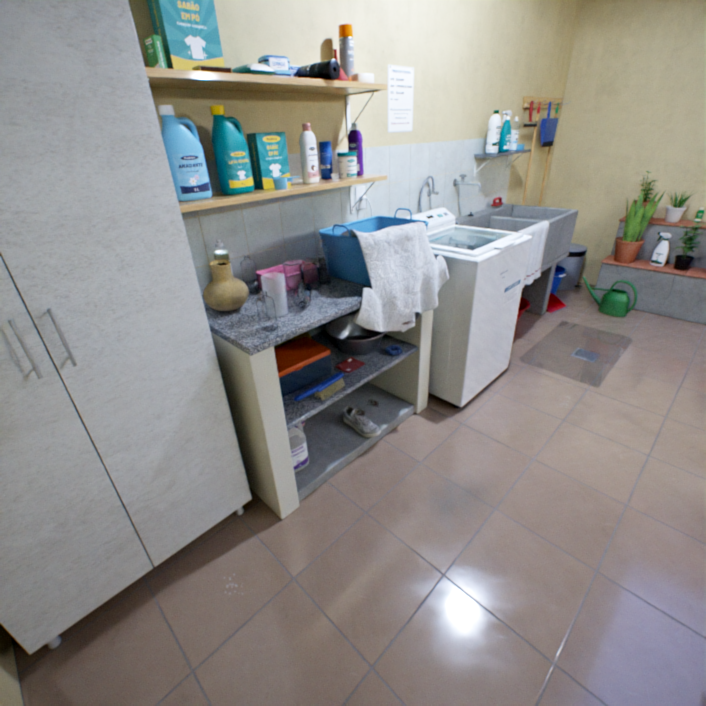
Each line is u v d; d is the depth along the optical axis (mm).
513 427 2134
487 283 1968
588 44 3300
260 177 1570
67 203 905
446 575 1440
